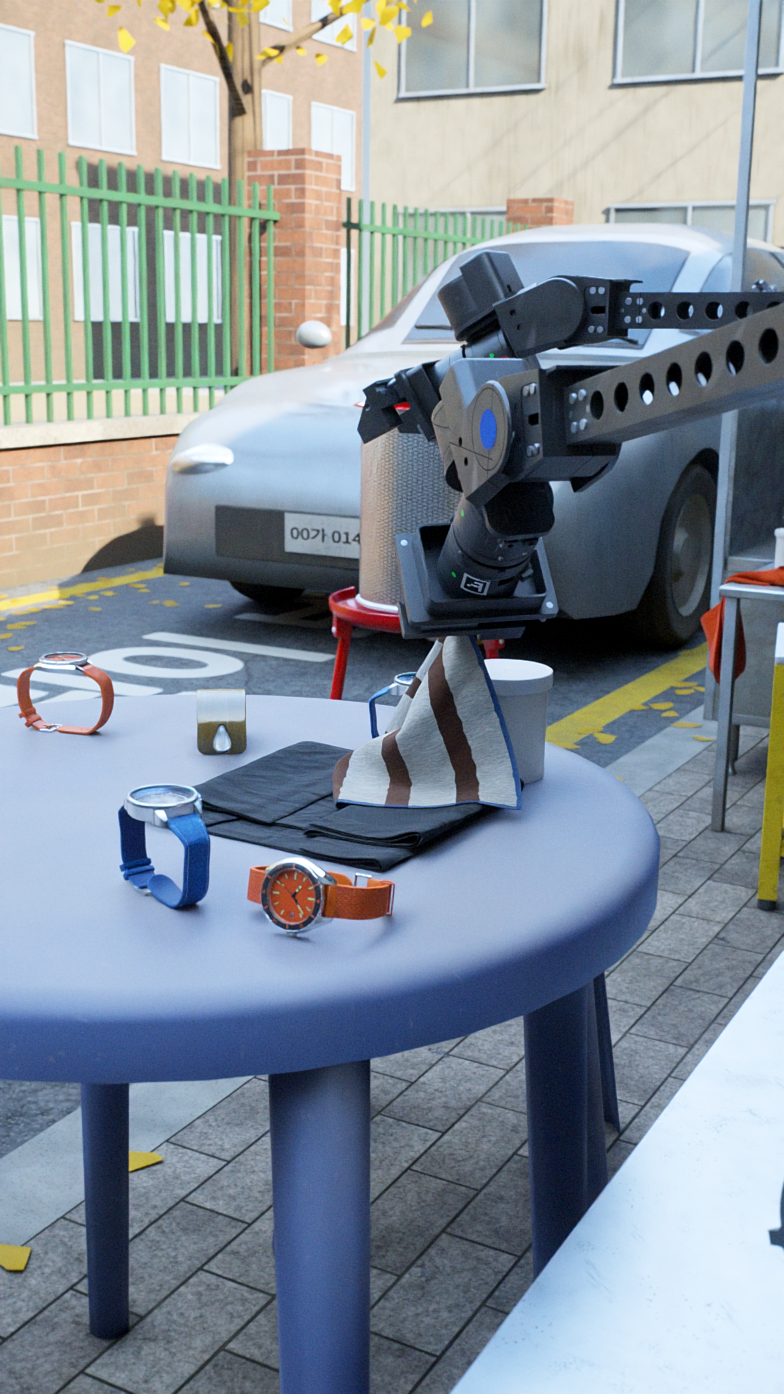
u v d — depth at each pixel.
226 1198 1.838
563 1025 1.271
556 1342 0.806
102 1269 1.555
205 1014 0.797
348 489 4.629
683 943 2.625
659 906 2.792
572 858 1.014
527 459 0.881
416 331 5.874
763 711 3.536
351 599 3.943
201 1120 2.018
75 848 1.019
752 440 3.555
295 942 0.869
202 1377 1.525
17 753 1.241
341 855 0.997
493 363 0.988
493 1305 1.645
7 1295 1.649
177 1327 1.601
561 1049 1.277
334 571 4.723
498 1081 2.134
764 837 2.747
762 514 3.708
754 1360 0.795
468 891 0.952
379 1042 0.829
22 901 0.925
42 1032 0.793
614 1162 1.931
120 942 0.866
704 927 2.697
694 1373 0.784
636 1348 0.803
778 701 2.686
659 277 5.633
